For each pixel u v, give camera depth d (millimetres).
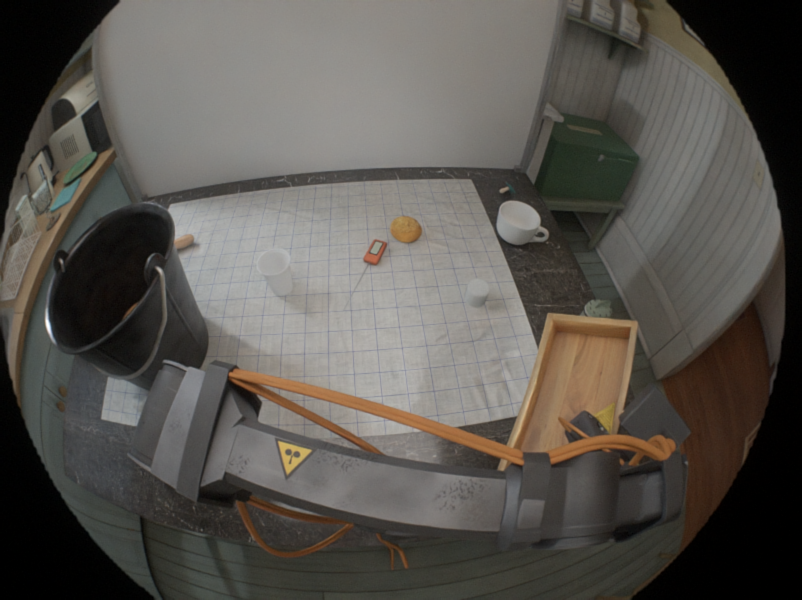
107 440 455
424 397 574
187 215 853
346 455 164
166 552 799
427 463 166
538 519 130
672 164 1164
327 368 602
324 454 163
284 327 649
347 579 871
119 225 487
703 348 1100
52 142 741
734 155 712
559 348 503
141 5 398
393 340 642
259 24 586
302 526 427
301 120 827
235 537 398
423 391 581
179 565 775
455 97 816
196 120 757
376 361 614
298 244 785
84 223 802
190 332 518
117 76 555
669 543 748
